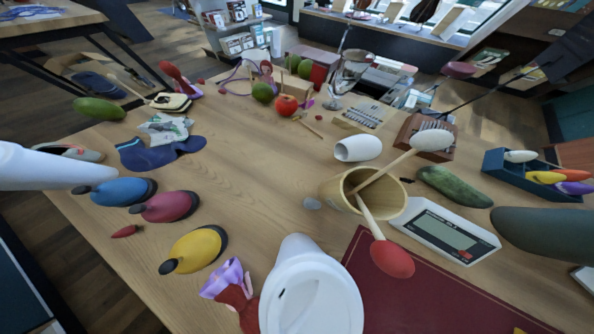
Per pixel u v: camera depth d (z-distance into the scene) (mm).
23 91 1492
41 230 853
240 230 234
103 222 230
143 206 179
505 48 1891
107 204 210
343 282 109
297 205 261
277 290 104
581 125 1384
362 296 196
